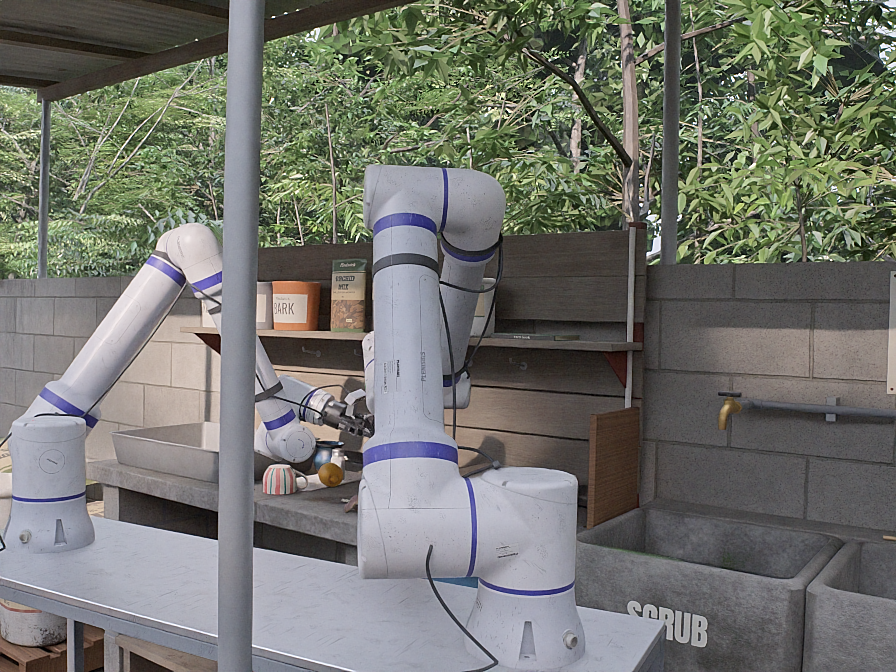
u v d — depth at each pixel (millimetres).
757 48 6466
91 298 4026
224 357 1093
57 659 2836
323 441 2801
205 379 3504
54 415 1940
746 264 2184
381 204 1488
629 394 2294
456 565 1265
